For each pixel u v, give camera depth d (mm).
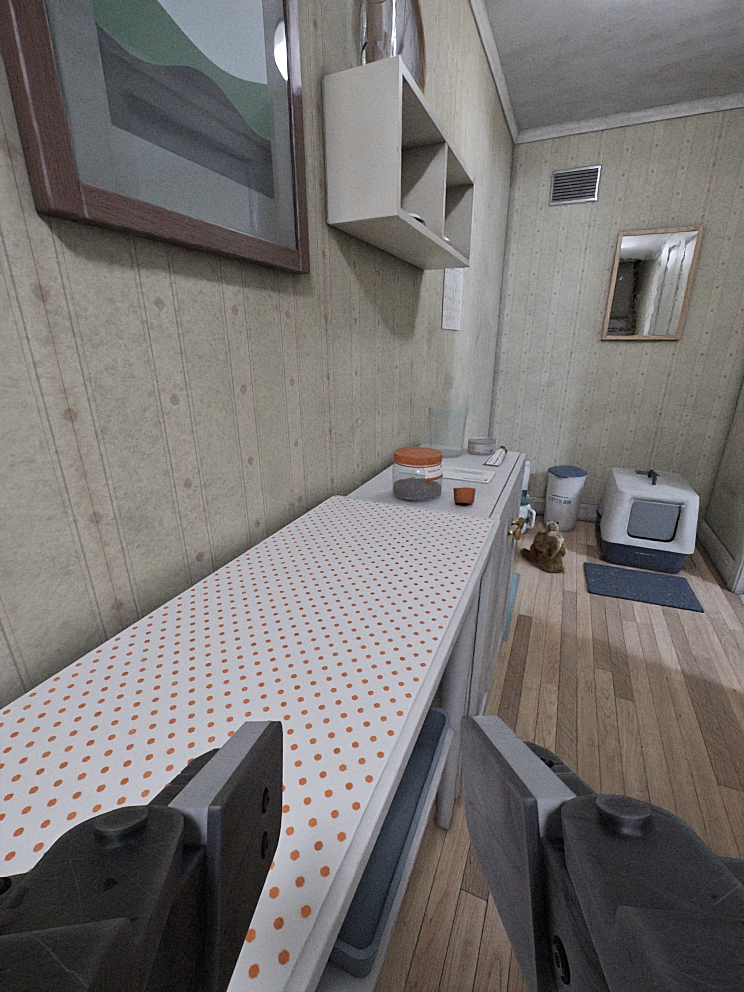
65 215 376
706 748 1227
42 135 344
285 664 434
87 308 421
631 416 2512
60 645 442
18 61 325
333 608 526
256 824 65
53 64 343
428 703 401
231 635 478
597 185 2232
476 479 1078
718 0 1379
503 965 798
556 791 52
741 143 1969
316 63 690
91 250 416
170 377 522
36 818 291
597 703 1388
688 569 2198
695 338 2274
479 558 651
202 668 429
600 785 1132
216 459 612
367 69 674
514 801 54
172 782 66
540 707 1376
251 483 690
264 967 220
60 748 343
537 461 2814
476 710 983
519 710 1366
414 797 774
